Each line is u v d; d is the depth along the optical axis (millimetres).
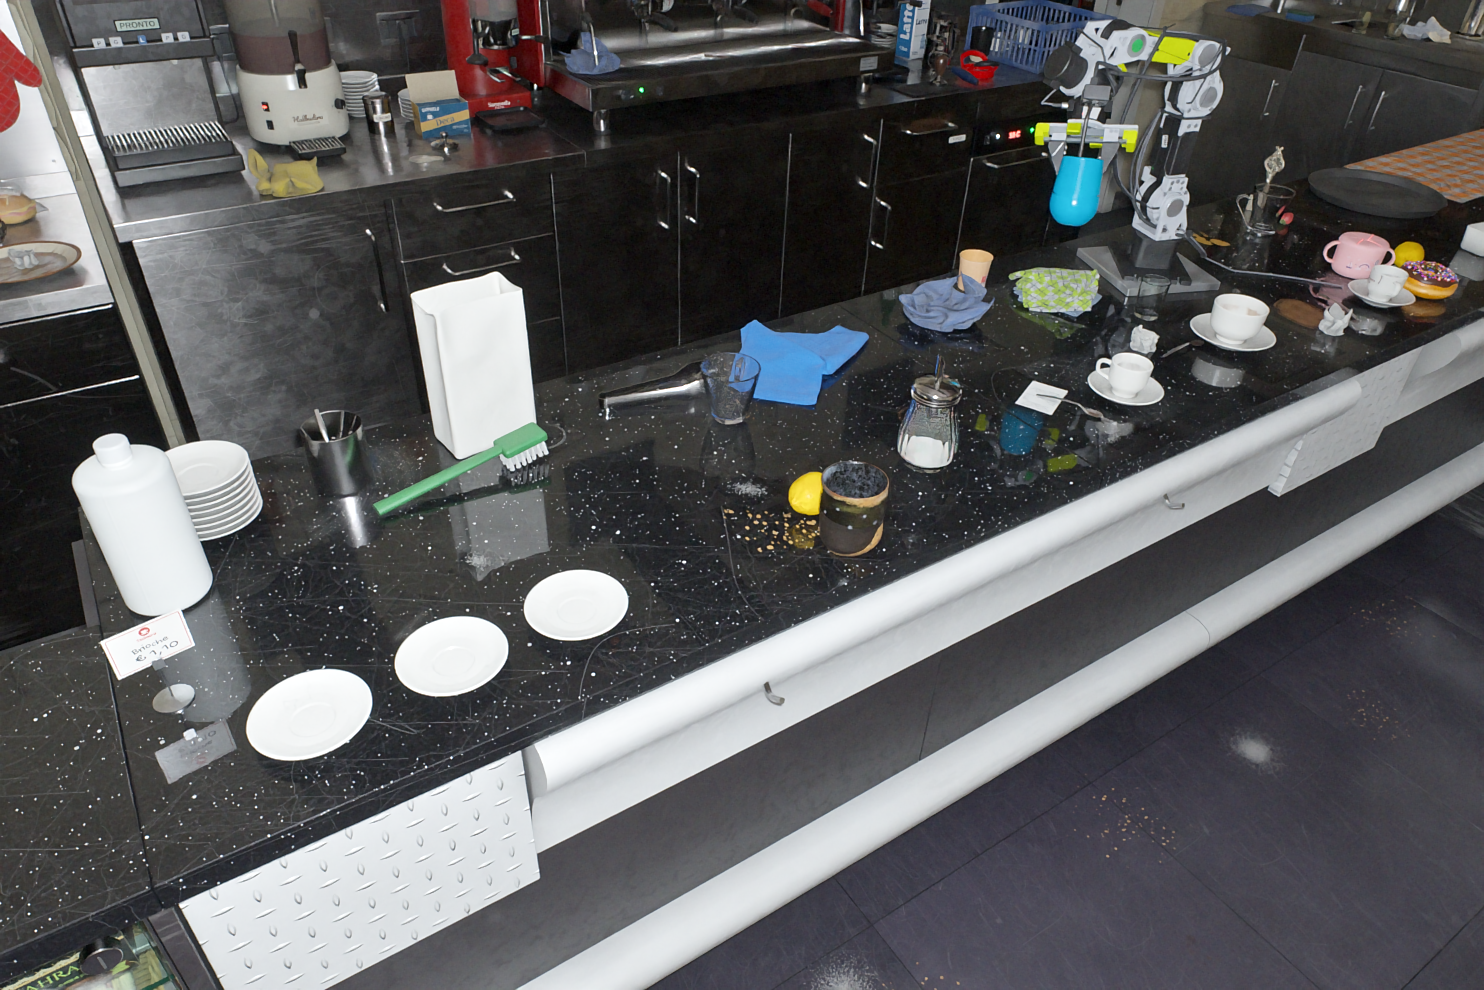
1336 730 2243
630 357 2918
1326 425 1866
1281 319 1817
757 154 2799
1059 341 1713
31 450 1952
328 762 946
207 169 2201
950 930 1821
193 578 1096
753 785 1427
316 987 1079
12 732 961
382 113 2502
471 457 1311
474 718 996
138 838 873
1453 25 4293
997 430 1472
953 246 3476
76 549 1236
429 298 1295
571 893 1309
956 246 3465
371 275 2365
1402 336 1778
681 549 1222
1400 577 2691
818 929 1814
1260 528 2024
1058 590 1625
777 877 1513
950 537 1261
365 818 934
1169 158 1808
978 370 1619
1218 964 1787
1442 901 1905
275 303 2274
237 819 893
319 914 1023
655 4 2573
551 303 2677
